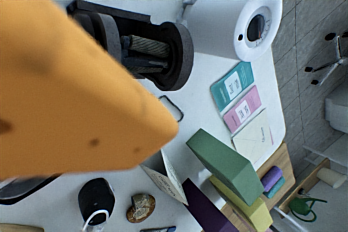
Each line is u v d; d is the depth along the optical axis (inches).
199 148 15.19
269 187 27.39
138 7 10.22
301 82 80.76
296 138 100.76
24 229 11.73
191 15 10.84
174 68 8.03
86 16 6.86
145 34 9.87
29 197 11.44
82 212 11.84
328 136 119.17
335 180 97.11
